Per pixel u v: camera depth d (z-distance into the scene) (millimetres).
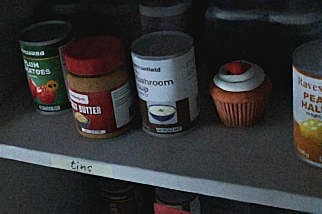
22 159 823
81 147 792
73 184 1144
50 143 813
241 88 741
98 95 766
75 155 778
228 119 771
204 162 719
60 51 840
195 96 771
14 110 910
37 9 998
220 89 756
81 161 770
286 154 704
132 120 802
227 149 733
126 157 755
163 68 735
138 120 827
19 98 941
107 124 783
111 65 757
